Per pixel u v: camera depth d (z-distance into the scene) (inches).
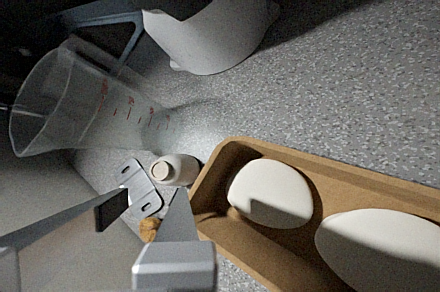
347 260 4.48
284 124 6.86
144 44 13.26
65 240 2.59
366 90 5.81
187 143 9.02
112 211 3.83
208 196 6.99
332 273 5.08
